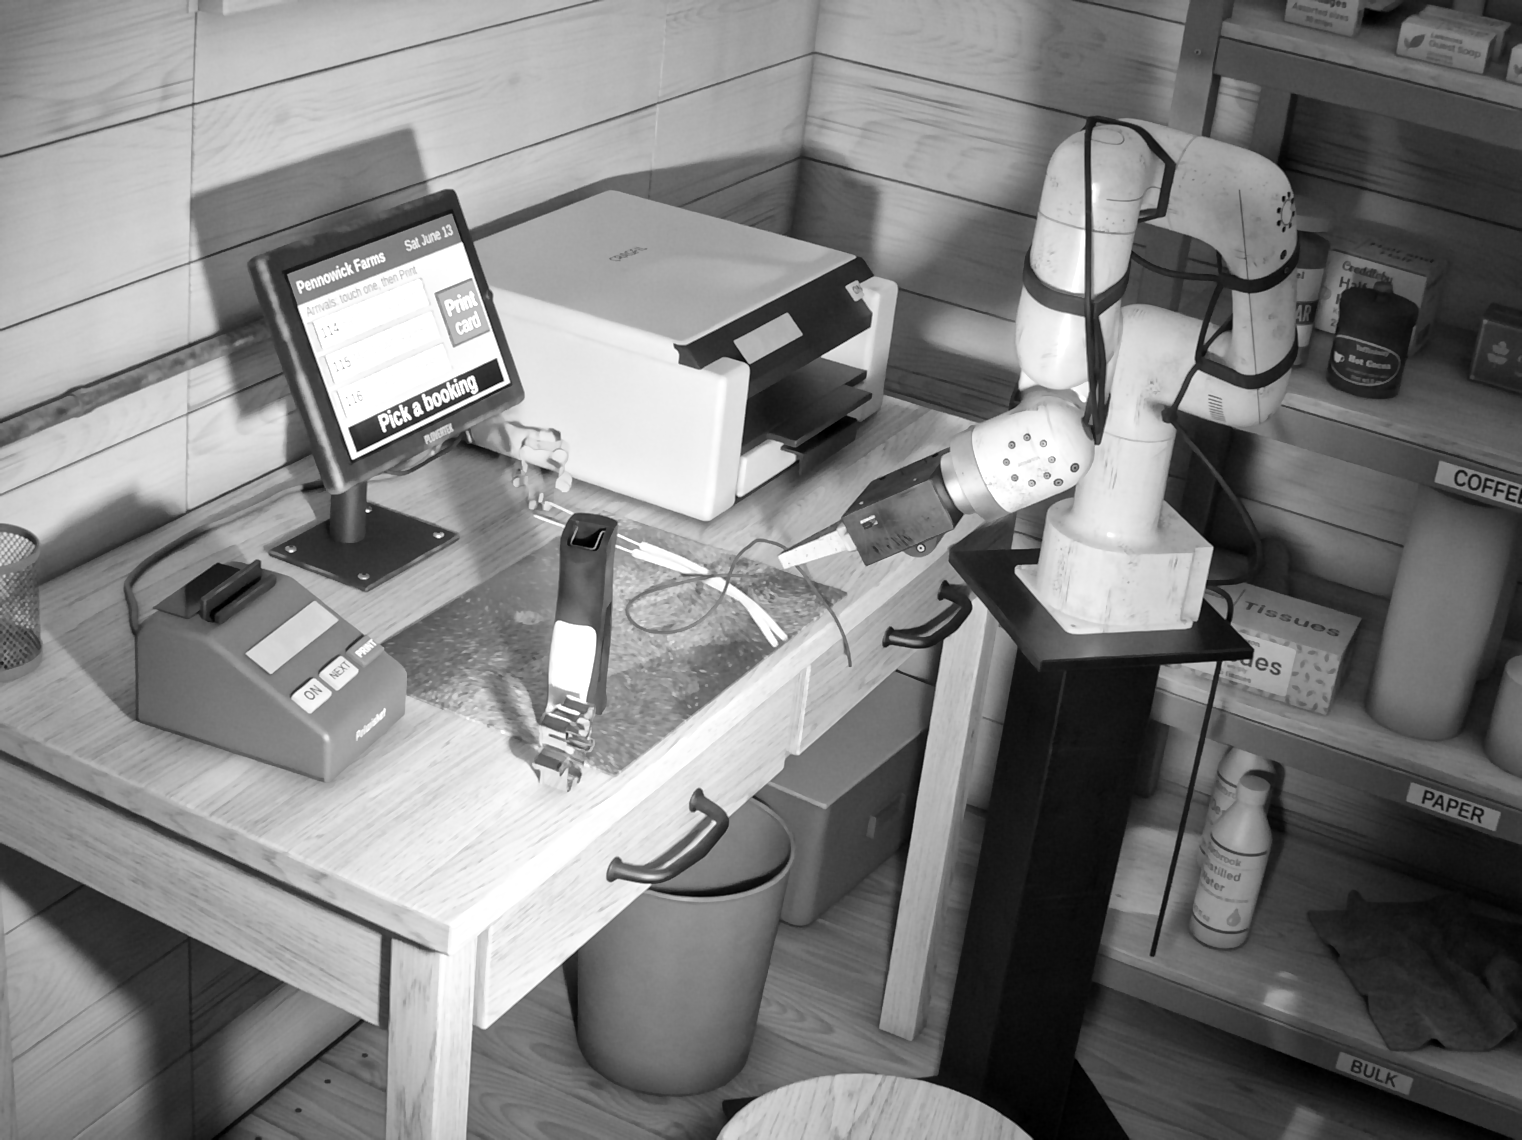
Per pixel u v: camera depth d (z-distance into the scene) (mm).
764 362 2147
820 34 2911
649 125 2593
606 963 2485
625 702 1805
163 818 1616
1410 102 2188
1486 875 2849
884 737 2937
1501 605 2570
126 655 1782
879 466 2303
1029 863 2154
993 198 2874
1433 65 2195
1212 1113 2618
